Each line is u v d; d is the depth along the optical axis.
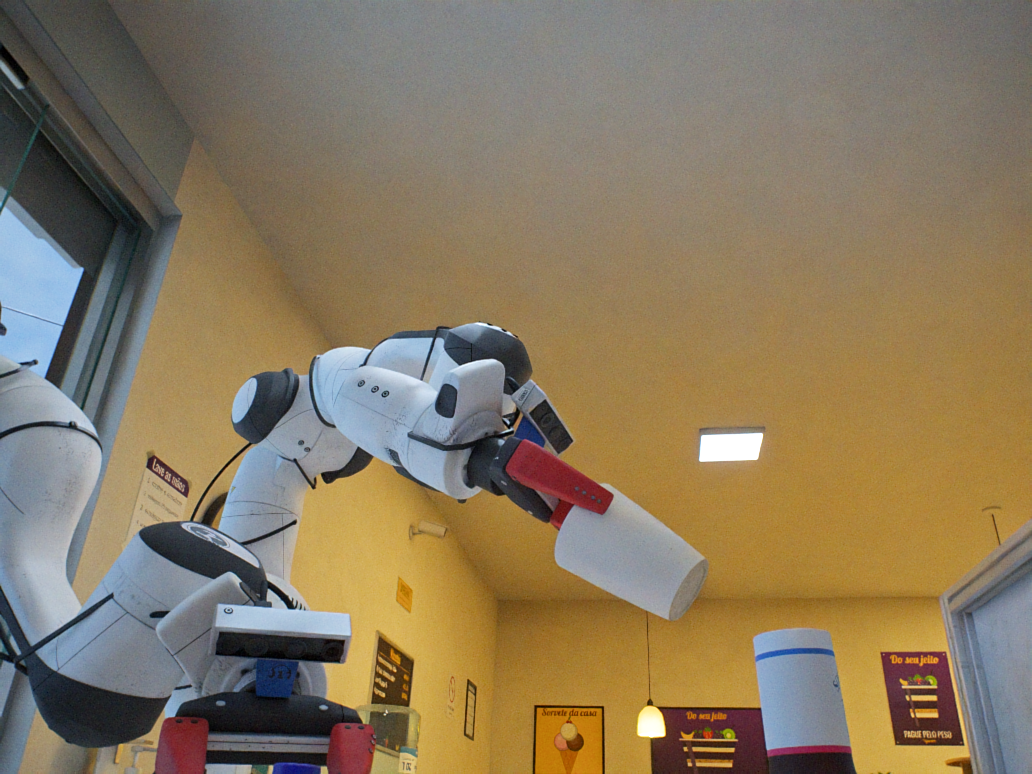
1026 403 3.555
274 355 2.829
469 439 0.750
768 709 0.419
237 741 0.519
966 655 1.468
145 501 2.063
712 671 6.133
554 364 3.414
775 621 6.236
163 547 0.630
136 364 2.062
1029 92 2.130
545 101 2.221
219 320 2.470
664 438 3.978
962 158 2.340
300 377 1.167
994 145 2.292
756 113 2.229
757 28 2.000
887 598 6.190
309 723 0.538
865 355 3.267
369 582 3.674
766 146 2.331
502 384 0.774
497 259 2.823
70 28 1.855
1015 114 2.194
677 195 2.518
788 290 2.915
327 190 2.554
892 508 4.654
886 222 2.587
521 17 1.998
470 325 0.884
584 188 2.507
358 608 3.523
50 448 0.734
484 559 5.726
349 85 2.196
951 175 2.399
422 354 0.972
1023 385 3.424
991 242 2.649
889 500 4.553
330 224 2.694
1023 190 2.440
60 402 0.771
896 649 6.009
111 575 0.635
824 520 4.852
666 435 3.949
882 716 5.811
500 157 2.407
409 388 0.801
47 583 0.704
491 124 2.298
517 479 0.681
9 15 1.747
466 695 5.411
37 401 0.753
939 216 2.553
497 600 6.629
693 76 2.131
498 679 6.342
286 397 1.128
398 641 4.048
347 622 0.569
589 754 5.983
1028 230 2.592
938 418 3.703
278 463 1.196
